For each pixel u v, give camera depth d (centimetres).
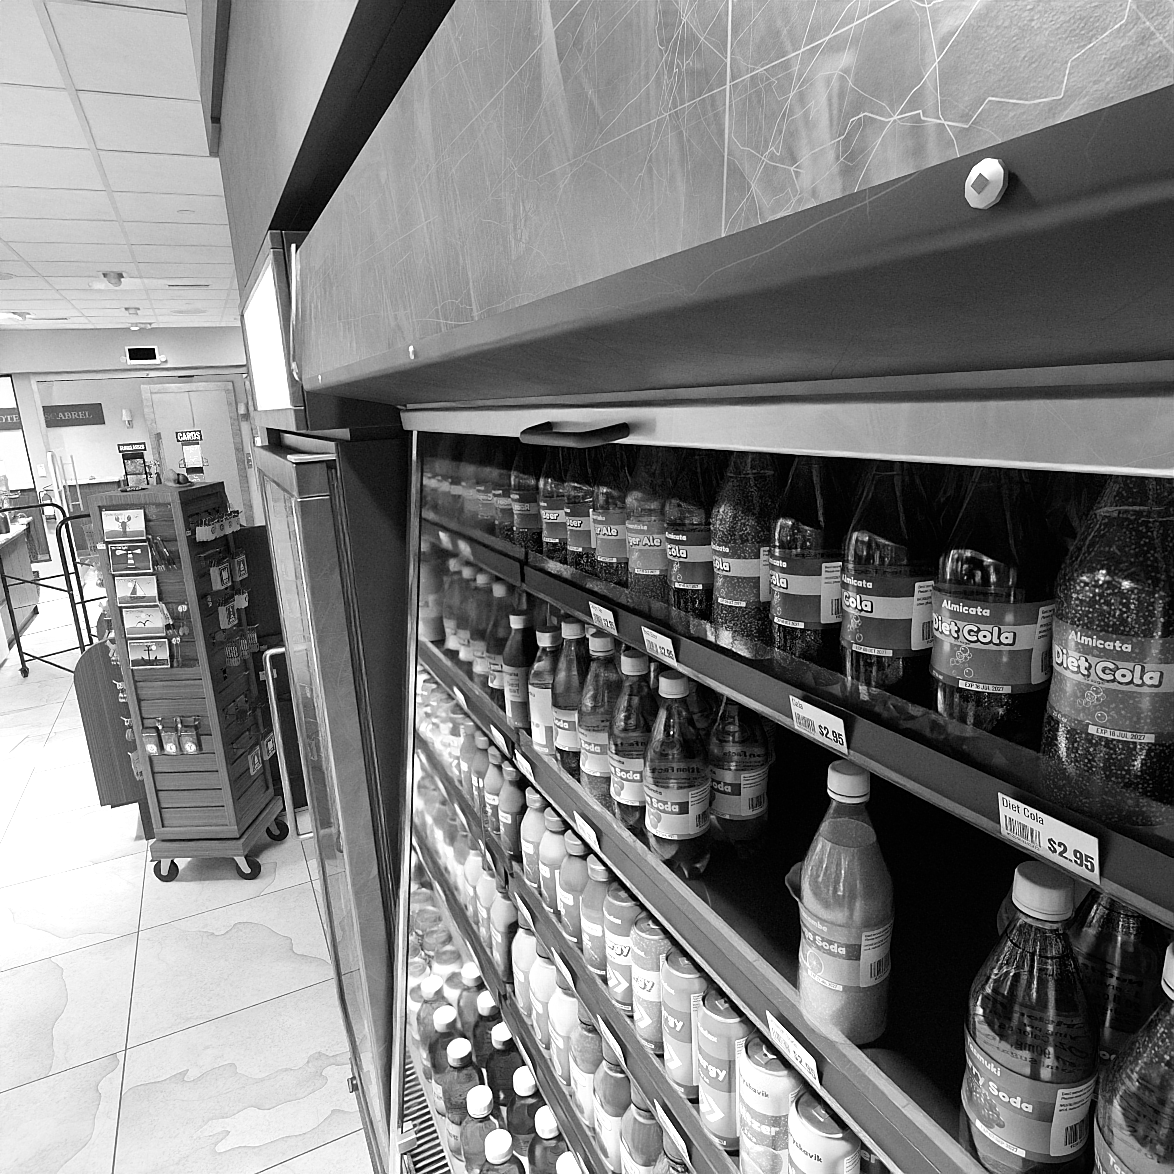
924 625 56.6
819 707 60.9
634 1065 88.6
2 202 360.2
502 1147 115.3
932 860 86.8
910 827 93.3
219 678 305.7
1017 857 86.4
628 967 93.2
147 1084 224.2
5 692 563.1
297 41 74.4
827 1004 62.9
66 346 852.8
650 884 84.5
